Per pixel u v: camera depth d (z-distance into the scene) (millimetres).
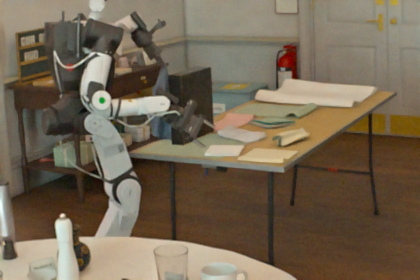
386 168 5841
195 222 4872
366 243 4364
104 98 3075
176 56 7505
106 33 3114
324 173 5798
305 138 3646
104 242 2419
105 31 3113
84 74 3133
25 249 2376
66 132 3355
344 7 6781
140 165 6264
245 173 5902
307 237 4516
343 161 6099
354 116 4075
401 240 4370
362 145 6565
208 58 7550
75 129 3357
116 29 3137
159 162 6329
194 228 4765
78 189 5329
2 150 5434
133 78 5783
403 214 4803
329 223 4728
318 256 4221
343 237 4480
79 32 3194
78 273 2120
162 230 4754
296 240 4479
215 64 7527
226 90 7021
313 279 3922
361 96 4573
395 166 5882
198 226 4797
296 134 3595
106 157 3441
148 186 5682
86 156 5491
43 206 5309
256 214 4966
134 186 3473
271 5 7108
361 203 5066
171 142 3686
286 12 7031
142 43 3641
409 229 4535
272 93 4548
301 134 3611
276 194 5355
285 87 4884
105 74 3112
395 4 6540
